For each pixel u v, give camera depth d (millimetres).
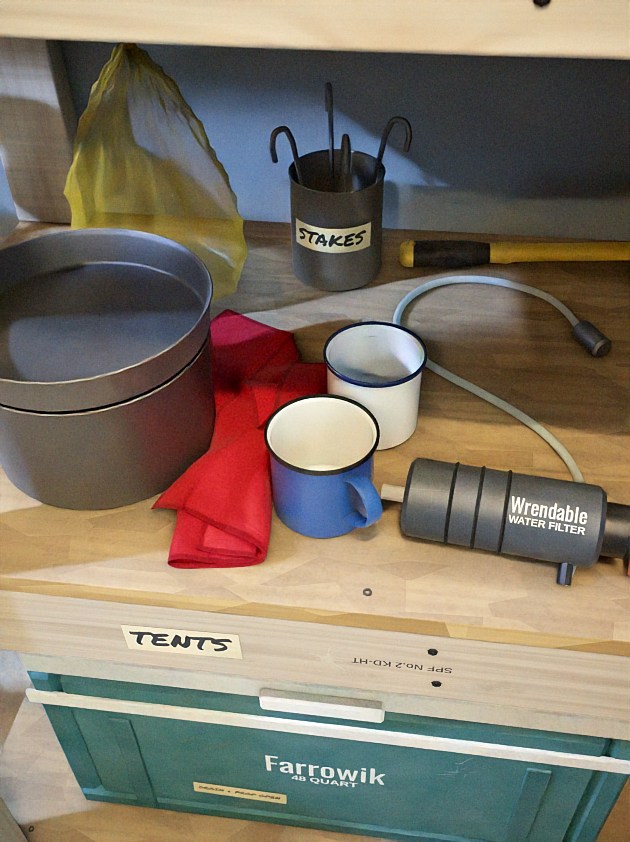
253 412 714
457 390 789
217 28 344
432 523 620
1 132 959
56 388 579
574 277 931
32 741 1114
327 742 867
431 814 949
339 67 899
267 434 634
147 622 653
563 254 919
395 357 751
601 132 910
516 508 604
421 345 713
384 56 885
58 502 674
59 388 579
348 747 868
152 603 632
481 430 748
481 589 620
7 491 699
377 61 890
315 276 908
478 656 625
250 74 916
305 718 839
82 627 670
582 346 838
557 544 600
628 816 1035
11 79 915
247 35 344
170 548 637
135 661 695
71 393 583
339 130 946
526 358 824
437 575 630
